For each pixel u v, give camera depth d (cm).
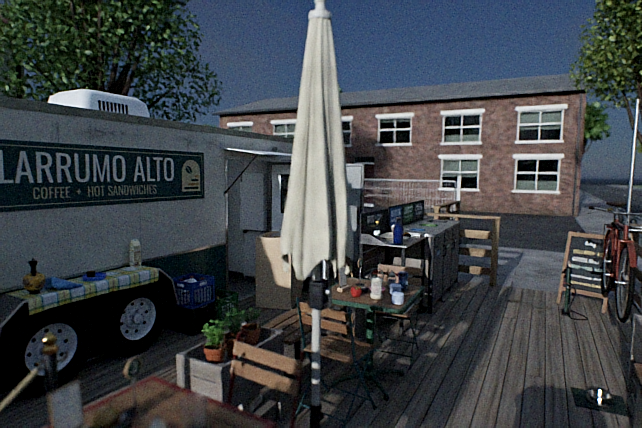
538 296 584.2
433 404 307.2
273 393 319.4
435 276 515.3
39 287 305.0
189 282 450.5
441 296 554.7
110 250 381.5
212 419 159.1
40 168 324.0
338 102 215.5
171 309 438.2
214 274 505.2
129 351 373.7
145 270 383.1
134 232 402.9
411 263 513.9
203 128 474.6
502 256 866.7
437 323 473.7
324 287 226.1
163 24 1142.3
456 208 1006.5
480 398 316.3
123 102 453.7
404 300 311.2
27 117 314.6
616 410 301.4
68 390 145.0
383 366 366.6
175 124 438.7
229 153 516.7
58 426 141.0
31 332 300.4
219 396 229.4
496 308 529.3
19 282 316.3
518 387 333.3
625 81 1055.2
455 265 632.7
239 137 531.7
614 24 1041.5
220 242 511.5
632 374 325.3
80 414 148.6
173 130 437.6
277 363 201.0
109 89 1066.7
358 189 667.4
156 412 163.2
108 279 350.0
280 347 278.6
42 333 314.4
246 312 502.1
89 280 342.8
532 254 892.8
